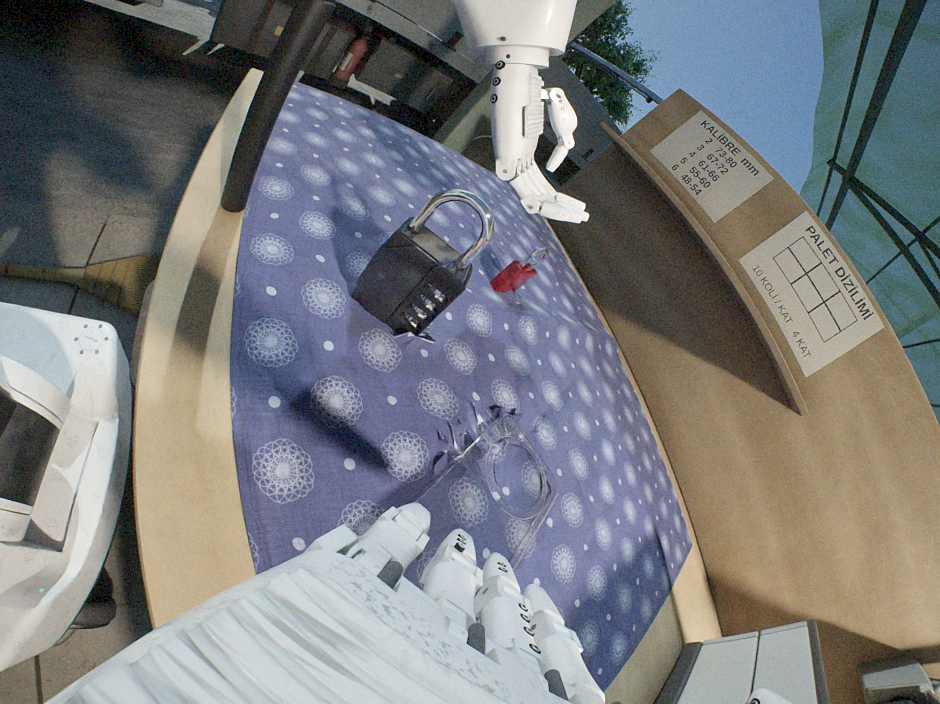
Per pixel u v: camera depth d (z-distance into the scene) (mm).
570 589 218
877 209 1471
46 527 220
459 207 419
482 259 382
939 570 145
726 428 423
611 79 8024
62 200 548
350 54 1351
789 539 318
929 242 1084
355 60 1392
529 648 57
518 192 263
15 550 156
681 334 487
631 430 430
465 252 200
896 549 194
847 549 247
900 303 1825
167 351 127
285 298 190
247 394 148
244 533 116
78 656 247
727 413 424
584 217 294
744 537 373
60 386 275
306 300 200
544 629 79
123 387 400
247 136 147
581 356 431
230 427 136
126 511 473
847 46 725
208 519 108
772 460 362
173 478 105
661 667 231
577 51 2740
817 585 266
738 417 410
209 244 167
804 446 327
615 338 576
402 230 188
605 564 258
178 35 1217
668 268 504
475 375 272
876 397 251
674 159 482
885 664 154
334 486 157
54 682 194
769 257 376
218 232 175
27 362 241
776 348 317
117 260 643
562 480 279
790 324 355
